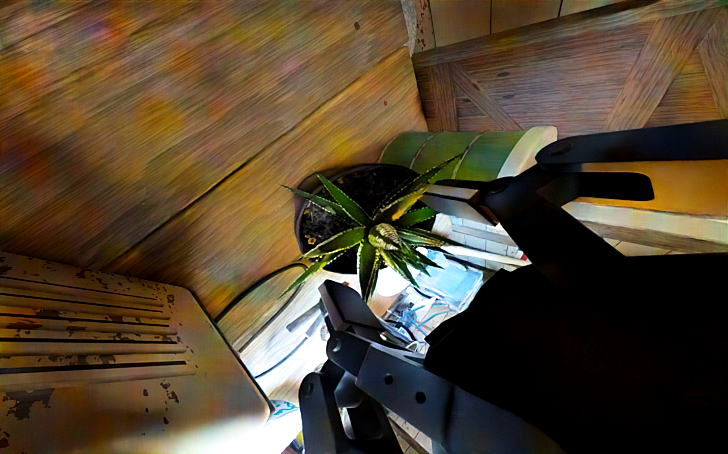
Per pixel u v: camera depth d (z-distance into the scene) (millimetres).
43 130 114
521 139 197
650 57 754
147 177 148
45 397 63
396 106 269
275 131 189
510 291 52
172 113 143
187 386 90
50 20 103
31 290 98
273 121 184
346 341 77
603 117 980
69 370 73
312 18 172
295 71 179
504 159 202
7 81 102
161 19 124
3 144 108
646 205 61
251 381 114
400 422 2206
